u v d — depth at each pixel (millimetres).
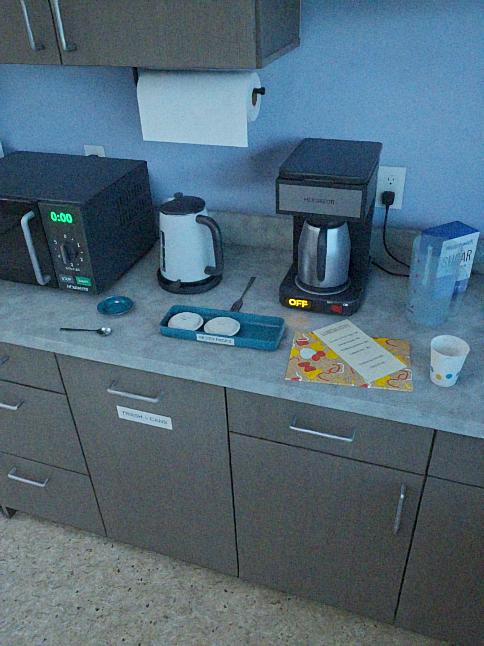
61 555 1856
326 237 1234
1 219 1434
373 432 1159
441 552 1294
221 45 1092
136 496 1594
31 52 1234
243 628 1634
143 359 1245
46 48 1217
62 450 1590
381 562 1388
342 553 1420
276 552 1515
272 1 1106
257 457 1325
